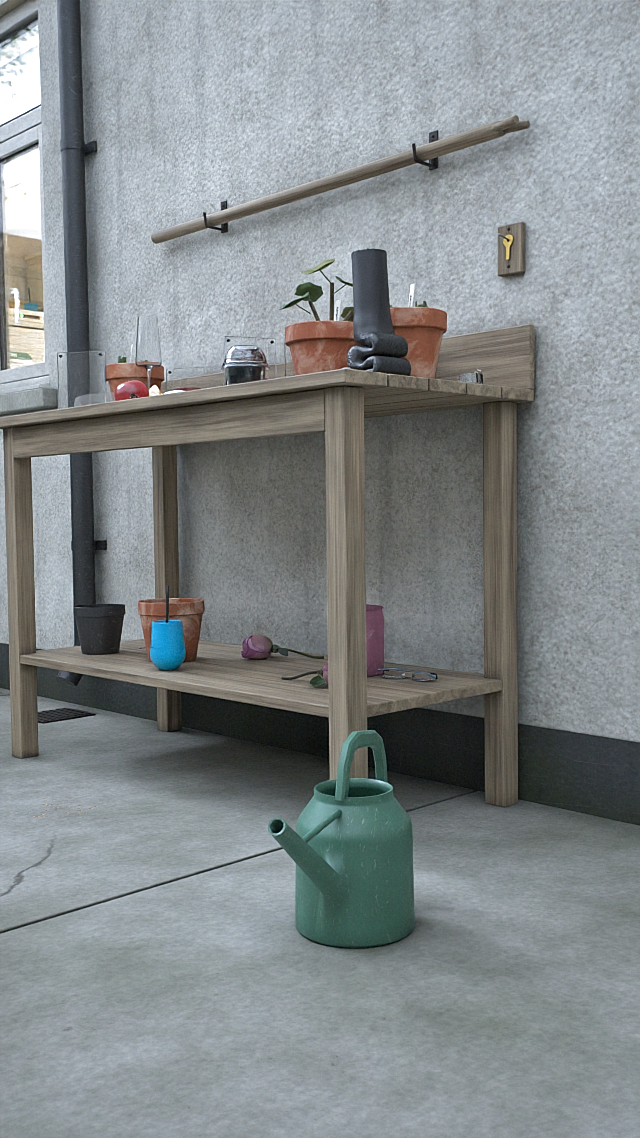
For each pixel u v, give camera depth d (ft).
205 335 9.913
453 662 8.031
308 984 4.707
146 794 7.915
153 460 10.119
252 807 7.526
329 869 4.878
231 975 4.809
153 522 10.609
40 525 12.116
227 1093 3.842
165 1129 3.626
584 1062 4.027
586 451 7.160
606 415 7.045
